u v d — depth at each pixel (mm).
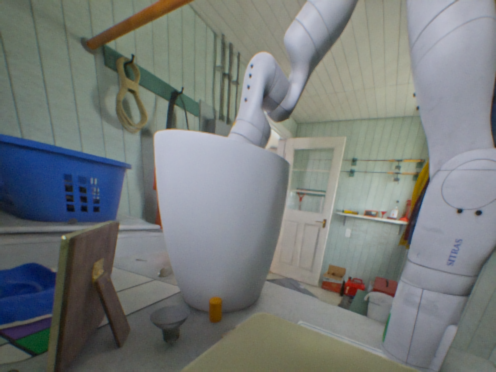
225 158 273
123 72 1019
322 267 3008
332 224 2816
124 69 1069
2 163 542
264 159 299
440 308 271
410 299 295
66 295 197
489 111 266
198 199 286
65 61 903
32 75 836
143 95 1183
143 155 1257
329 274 2954
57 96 907
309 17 298
